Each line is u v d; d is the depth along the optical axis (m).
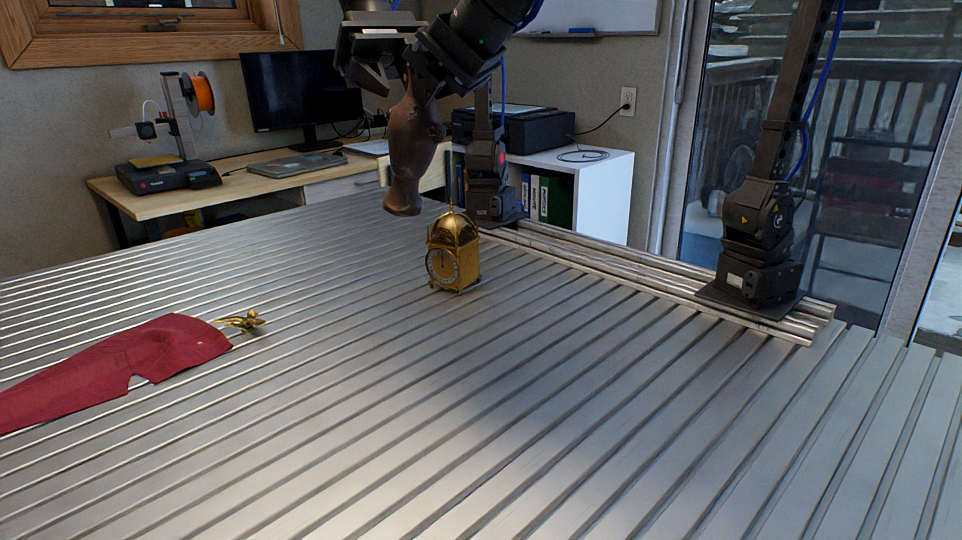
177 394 0.747
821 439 0.645
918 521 0.537
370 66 0.613
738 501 0.563
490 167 1.215
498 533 0.532
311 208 1.529
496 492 0.579
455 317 0.934
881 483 0.597
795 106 0.778
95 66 1.952
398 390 0.752
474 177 1.267
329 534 0.534
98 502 0.584
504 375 0.786
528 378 0.767
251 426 0.692
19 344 0.876
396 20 0.618
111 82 1.999
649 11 2.021
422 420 0.688
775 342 0.843
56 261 2.027
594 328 0.892
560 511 0.555
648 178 2.252
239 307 0.982
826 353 0.829
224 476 0.607
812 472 0.597
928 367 0.776
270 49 2.358
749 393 0.728
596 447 0.639
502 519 0.547
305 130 2.500
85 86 1.947
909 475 0.591
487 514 0.555
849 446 0.642
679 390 0.752
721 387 0.754
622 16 2.100
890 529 0.529
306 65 2.370
